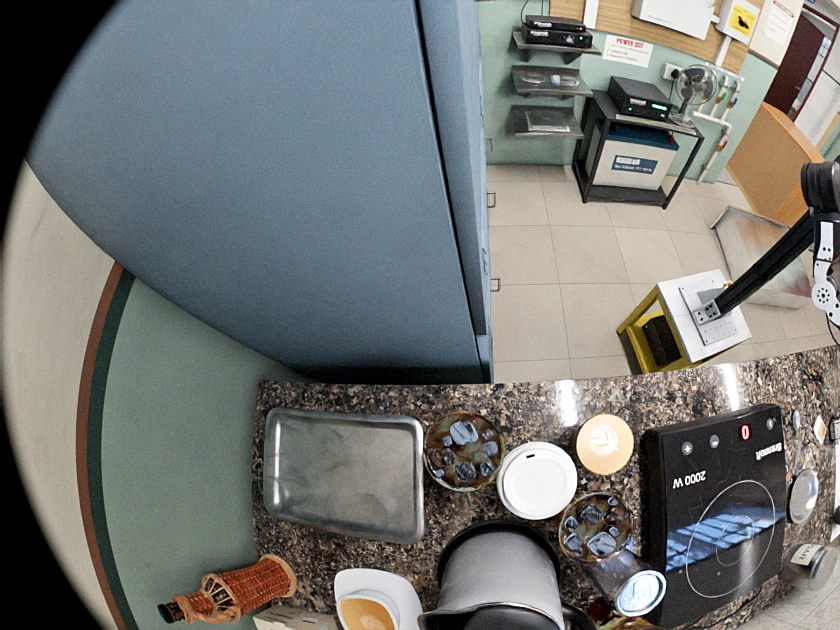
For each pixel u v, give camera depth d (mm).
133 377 191
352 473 412
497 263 1599
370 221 197
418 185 170
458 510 393
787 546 292
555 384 466
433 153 149
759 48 739
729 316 929
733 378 452
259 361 481
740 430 358
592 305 1490
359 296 298
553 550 345
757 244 1397
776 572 235
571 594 329
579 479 406
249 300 288
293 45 75
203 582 172
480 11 936
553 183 1847
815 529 286
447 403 458
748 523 293
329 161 144
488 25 1014
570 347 1406
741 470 332
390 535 358
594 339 1419
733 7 539
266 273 242
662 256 1609
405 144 141
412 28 82
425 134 137
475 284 293
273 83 89
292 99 101
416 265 252
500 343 1423
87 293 116
